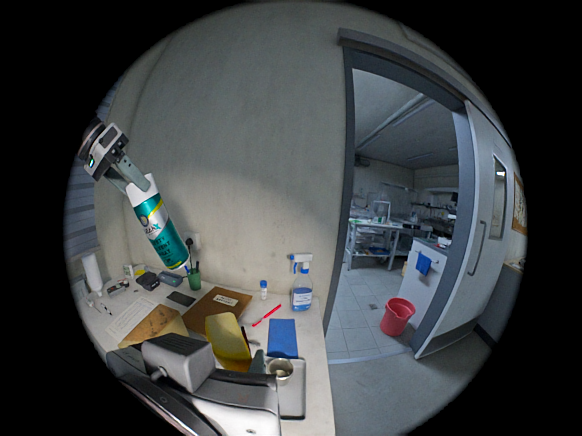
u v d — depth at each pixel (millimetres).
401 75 548
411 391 554
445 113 1413
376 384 725
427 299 1180
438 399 349
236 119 612
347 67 516
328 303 779
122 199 709
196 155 651
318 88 566
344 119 598
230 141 636
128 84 350
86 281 327
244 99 587
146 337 240
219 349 132
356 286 2224
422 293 1281
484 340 582
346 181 652
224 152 648
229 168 663
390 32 376
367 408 535
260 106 596
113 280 500
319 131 617
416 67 457
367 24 379
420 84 545
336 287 757
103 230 547
